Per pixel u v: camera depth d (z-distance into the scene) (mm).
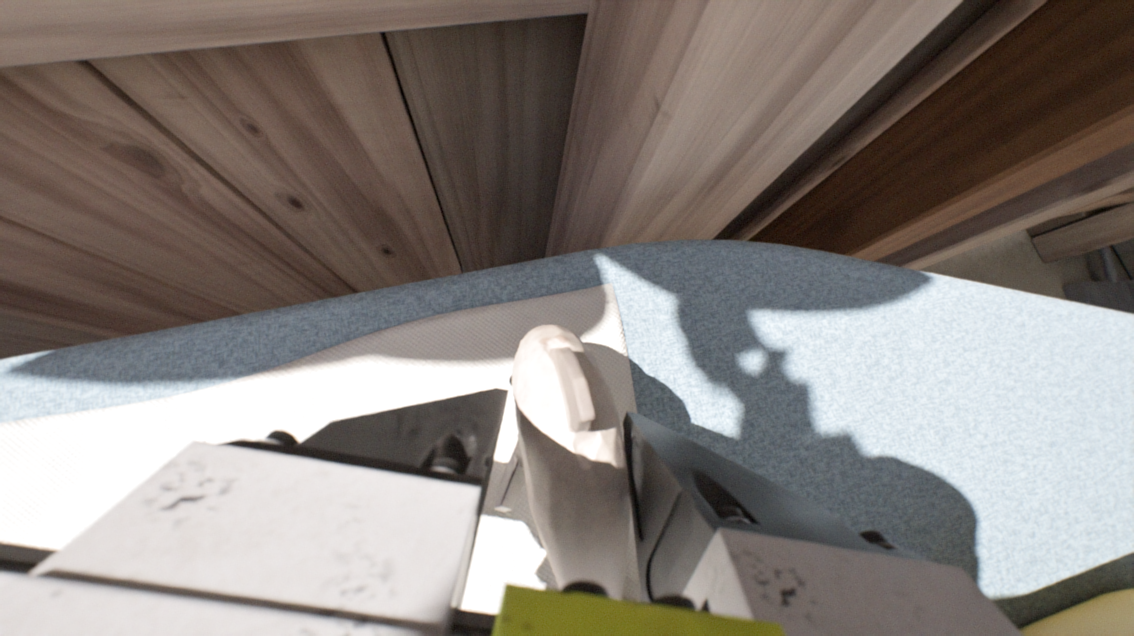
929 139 338
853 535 74
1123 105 238
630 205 200
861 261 201
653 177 179
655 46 137
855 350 187
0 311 380
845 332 188
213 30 162
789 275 193
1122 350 202
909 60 347
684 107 139
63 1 142
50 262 331
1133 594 161
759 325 185
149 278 391
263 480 56
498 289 176
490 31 231
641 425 118
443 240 455
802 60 131
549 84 278
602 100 193
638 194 191
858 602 58
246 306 496
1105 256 1265
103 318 440
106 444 146
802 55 128
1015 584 168
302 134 269
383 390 161
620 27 159
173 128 242
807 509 82
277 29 167
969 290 201
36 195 264
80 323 438
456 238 458
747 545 62
